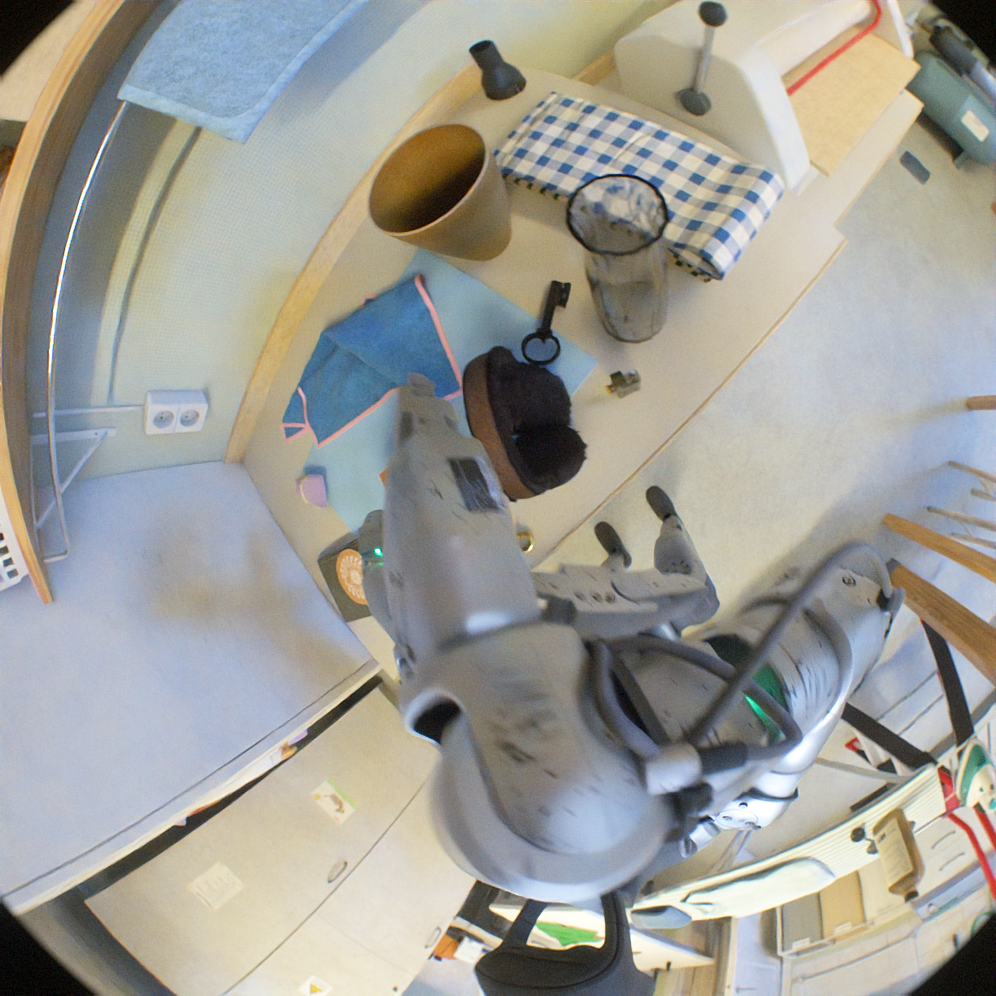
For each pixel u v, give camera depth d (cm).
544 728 6.2
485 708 6.6
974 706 53.0
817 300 85.0
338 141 33.3
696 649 8.0
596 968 7.9
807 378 92.6
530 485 29.2
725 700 6.2
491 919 109.3
